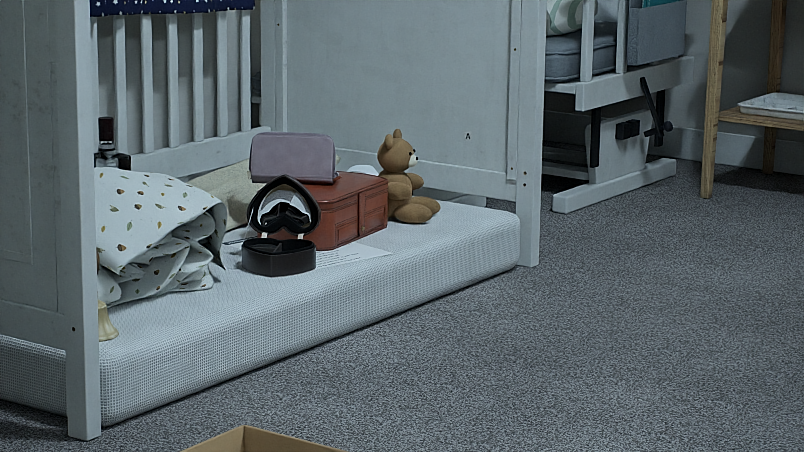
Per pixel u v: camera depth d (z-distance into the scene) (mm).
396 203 3827
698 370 3302
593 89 4448
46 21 2794
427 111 4092
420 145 4120
